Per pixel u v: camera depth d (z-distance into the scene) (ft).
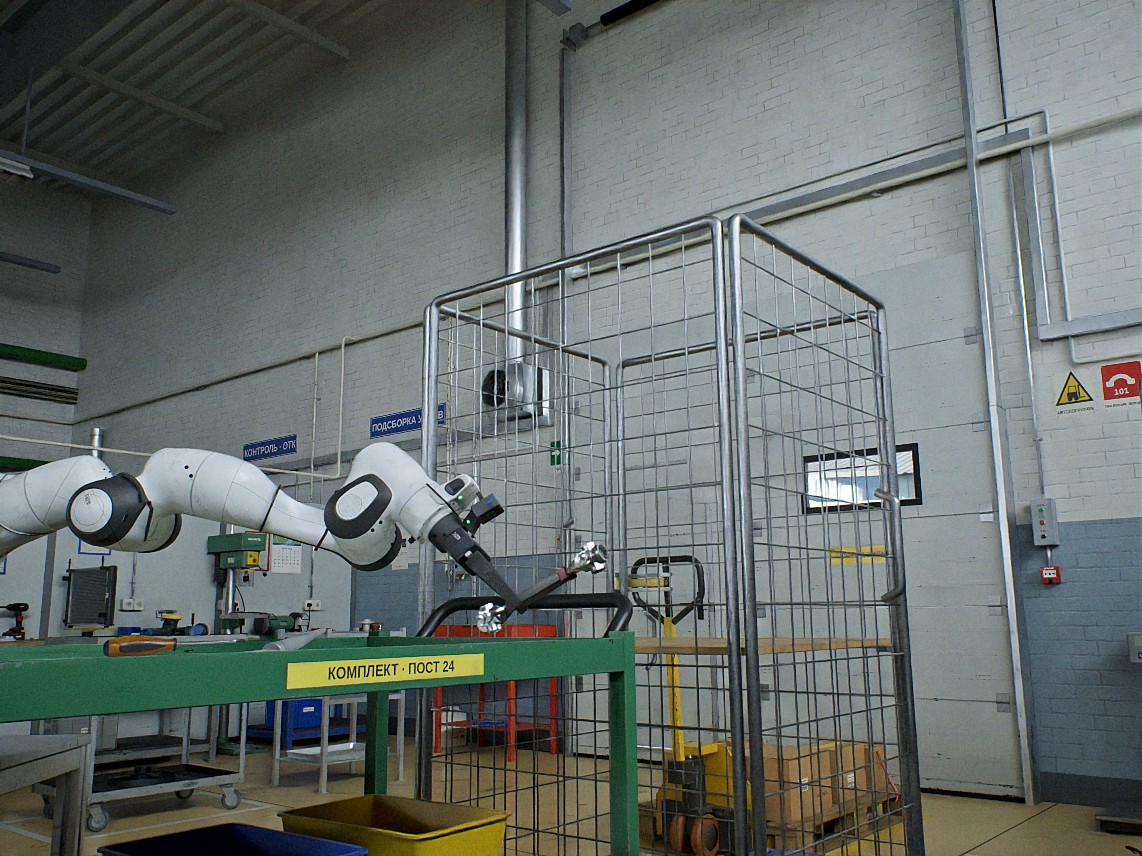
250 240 36.512
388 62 32.488
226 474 5.203
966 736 17.645
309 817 4.904
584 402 24.471
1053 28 18.808
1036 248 18.257
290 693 3.418
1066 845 13.854
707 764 13.915
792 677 19.932
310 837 4.452
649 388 23.243
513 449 26.270
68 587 23.064
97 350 43.504
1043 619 17.493
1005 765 17.167
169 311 39.759
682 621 21.777
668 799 14.190
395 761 22.696
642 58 25.382
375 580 29.293
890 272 19.784
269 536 27.731
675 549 22.155
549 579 4.840
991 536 17.838
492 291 27.777
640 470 23.081
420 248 30.089
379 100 32.517
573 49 26.891
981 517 17.982
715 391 22.053
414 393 29.331
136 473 39.657
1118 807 15.185
